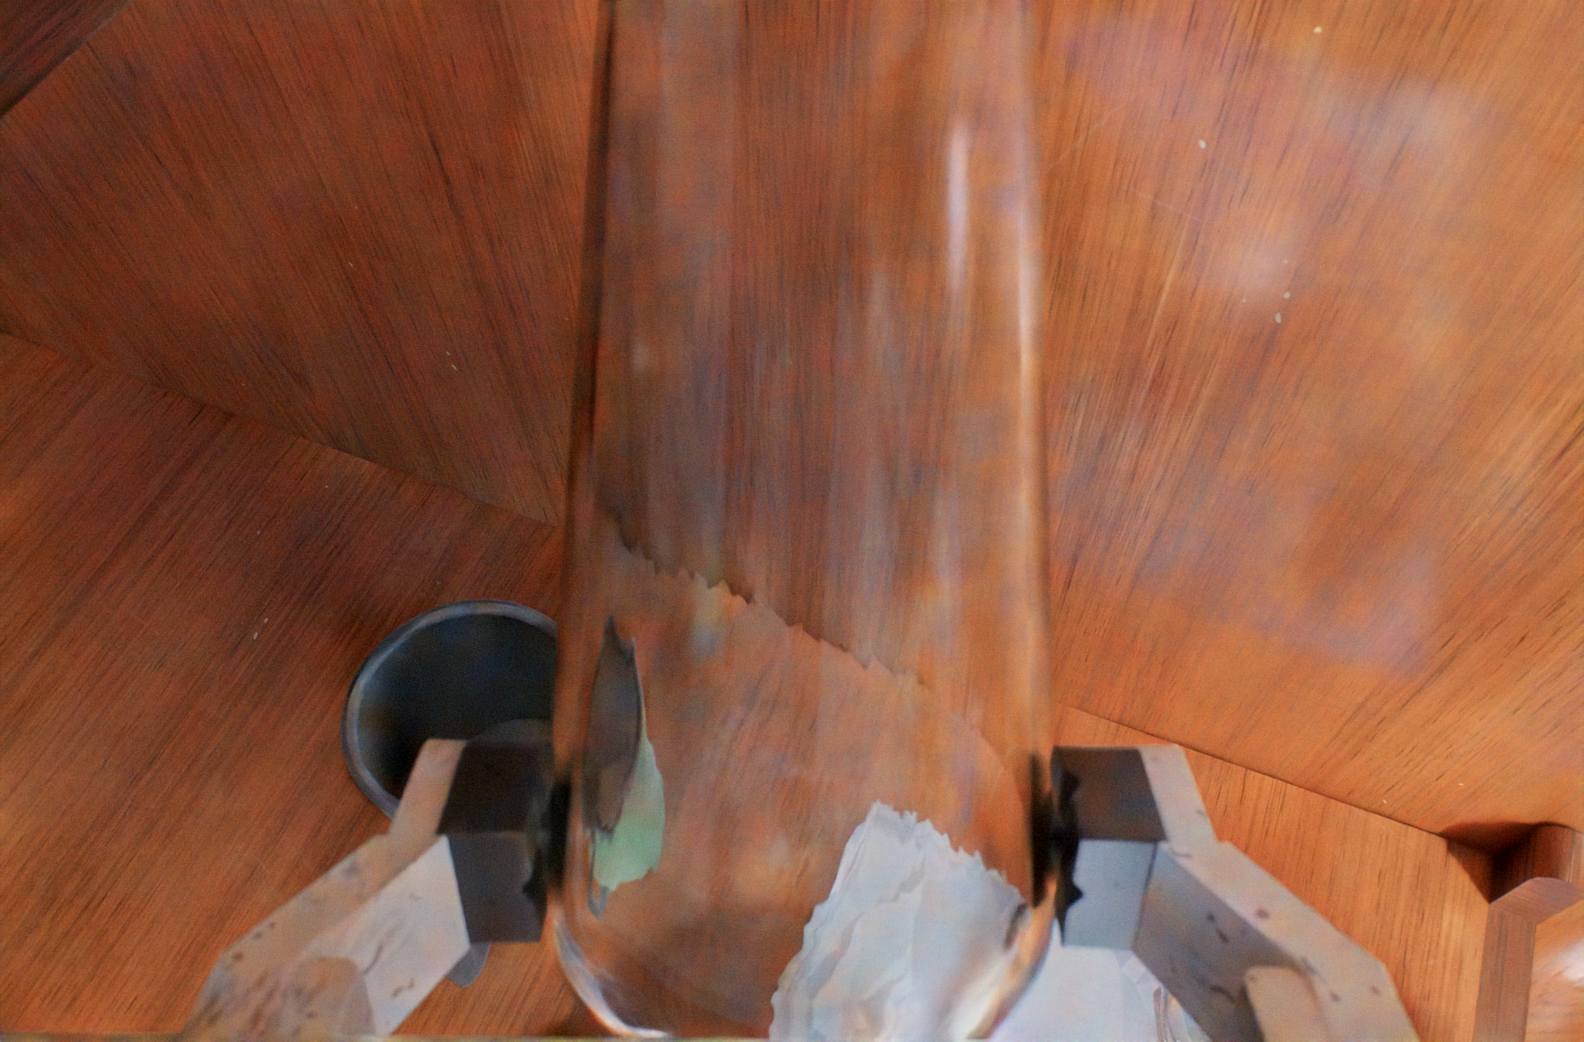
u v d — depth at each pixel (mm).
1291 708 445
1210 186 281
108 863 481
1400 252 276
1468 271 273
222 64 384
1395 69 243
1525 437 304
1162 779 142
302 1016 113
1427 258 274
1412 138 253
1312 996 116
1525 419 300
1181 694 467
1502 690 389
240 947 120
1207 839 134
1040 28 266
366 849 132
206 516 565
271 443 587
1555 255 262
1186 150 276
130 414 598
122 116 429
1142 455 365
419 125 371
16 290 581
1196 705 469
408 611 537
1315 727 449
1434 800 458
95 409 600
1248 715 461
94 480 577
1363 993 116
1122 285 315
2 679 524
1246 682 443
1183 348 324
